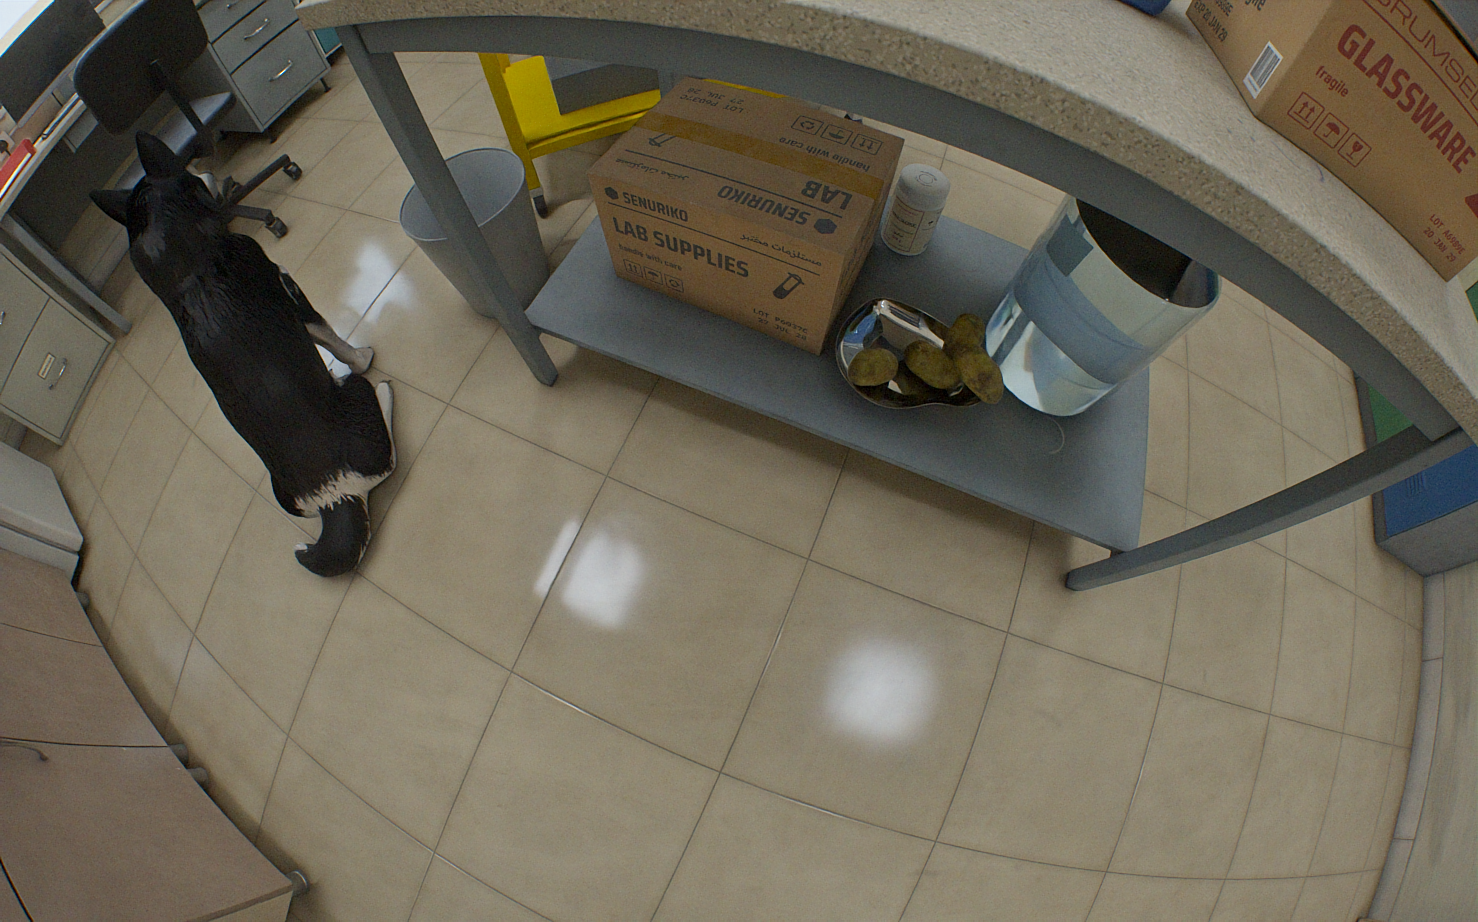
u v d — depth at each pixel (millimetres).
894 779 787
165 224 468
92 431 980
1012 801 763
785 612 899
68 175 856
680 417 1035
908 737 815
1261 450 1039
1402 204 199
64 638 544
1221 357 1145
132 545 859
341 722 776
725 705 836
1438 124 128
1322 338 256
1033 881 697
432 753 773
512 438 1010
